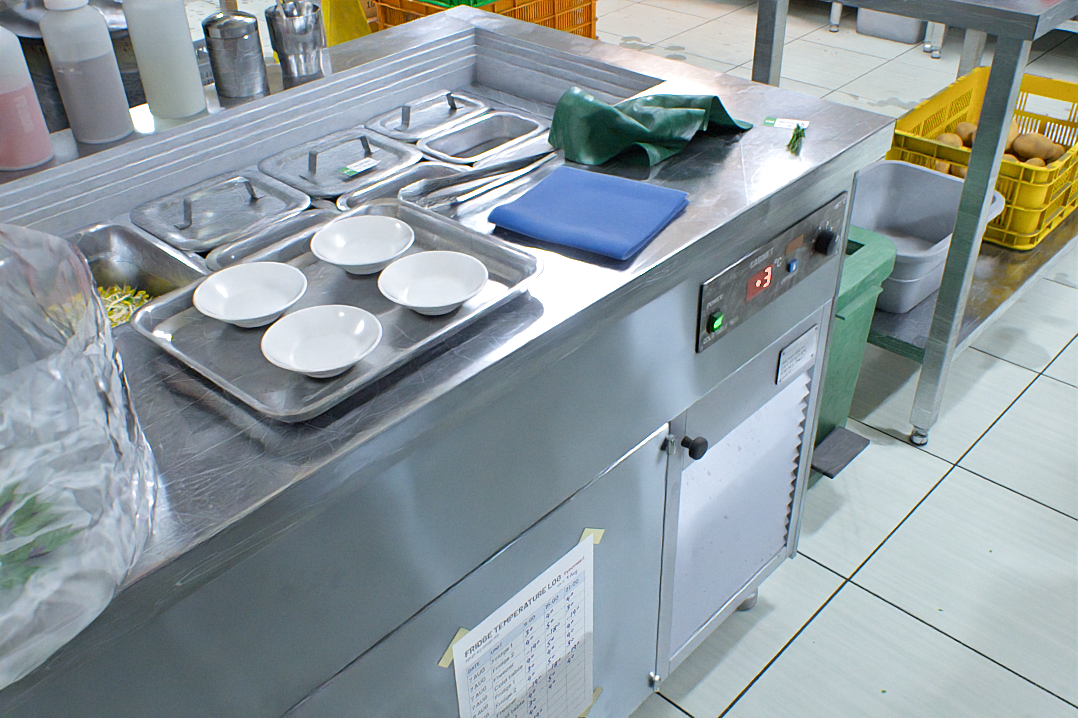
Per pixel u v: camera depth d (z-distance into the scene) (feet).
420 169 4.327
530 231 3.273
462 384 2.683
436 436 2.685
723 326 3.838
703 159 3.759
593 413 3.415
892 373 7.367
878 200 7.497
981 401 7.076
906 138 7.500
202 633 2.488
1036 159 8.001
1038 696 5.136
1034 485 6.378
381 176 4.246
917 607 5.615
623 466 3.709
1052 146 8.047
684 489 4.222
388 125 4.730
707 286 3.628
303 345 2.757
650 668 4.607
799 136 3.804
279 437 2.509
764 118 4.052
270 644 2.682
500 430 3.066
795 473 5.055
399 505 2.852
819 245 4.131
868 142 3.914
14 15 4.883
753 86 4.338
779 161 3.724
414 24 5.164
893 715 5.066
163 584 2.200
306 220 3.989
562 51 4.775
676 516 4.214
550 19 11.048
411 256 3.033
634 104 3.874
